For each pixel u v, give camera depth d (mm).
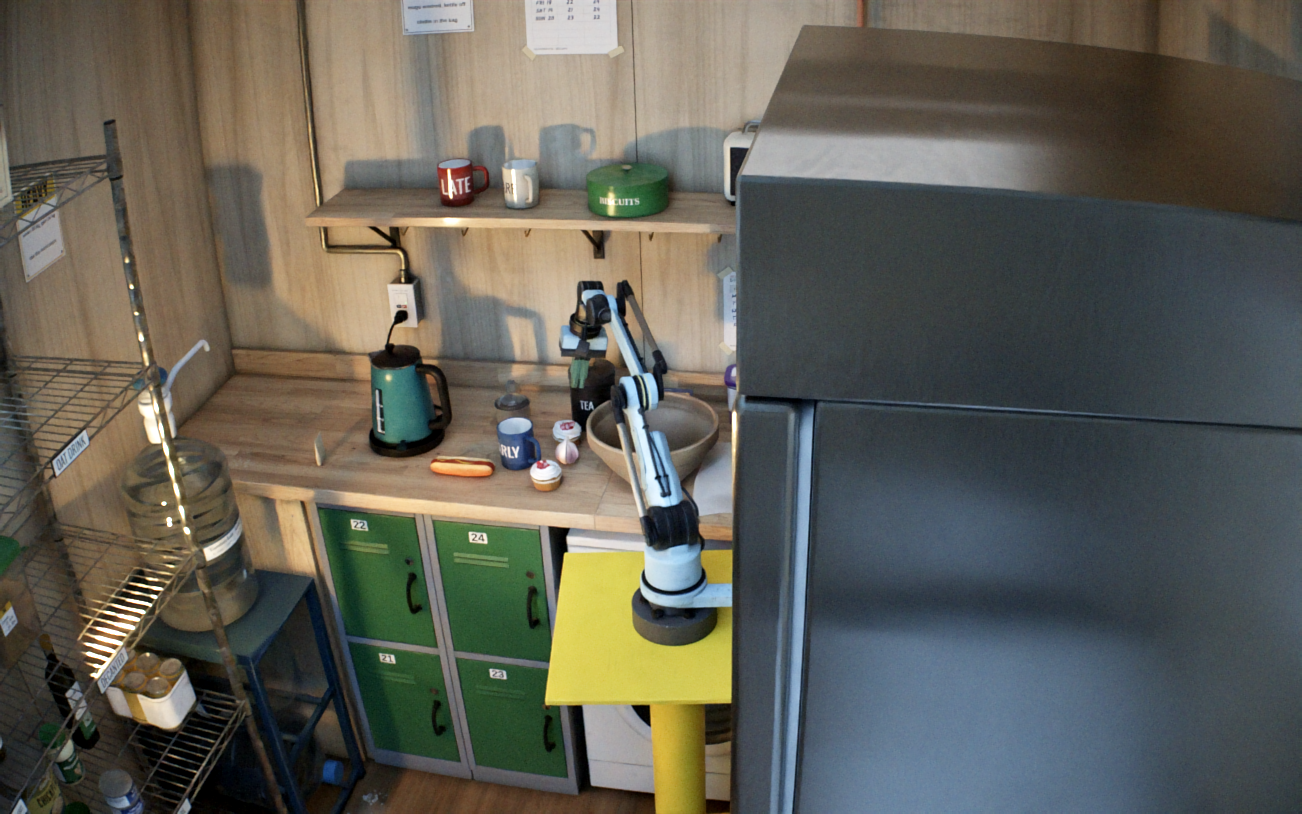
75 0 2087
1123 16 2242
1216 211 738
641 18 2448
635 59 2494
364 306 2900
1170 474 834
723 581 2237
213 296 2906
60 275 2214
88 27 2167
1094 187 774
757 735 1024
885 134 894
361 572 2617
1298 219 730
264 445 2679
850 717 996
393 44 2566
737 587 953
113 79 2316
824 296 822
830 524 907
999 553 893
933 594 921
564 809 2807
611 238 2701
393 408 2579
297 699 2664
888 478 880
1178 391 803
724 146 2449
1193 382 797
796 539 933
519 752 2799
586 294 2328
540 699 2697
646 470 2051
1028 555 889
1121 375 806
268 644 2381
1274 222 729
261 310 2962
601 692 1957
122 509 2516
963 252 788
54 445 2229
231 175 2793
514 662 2656
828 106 980
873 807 1045
